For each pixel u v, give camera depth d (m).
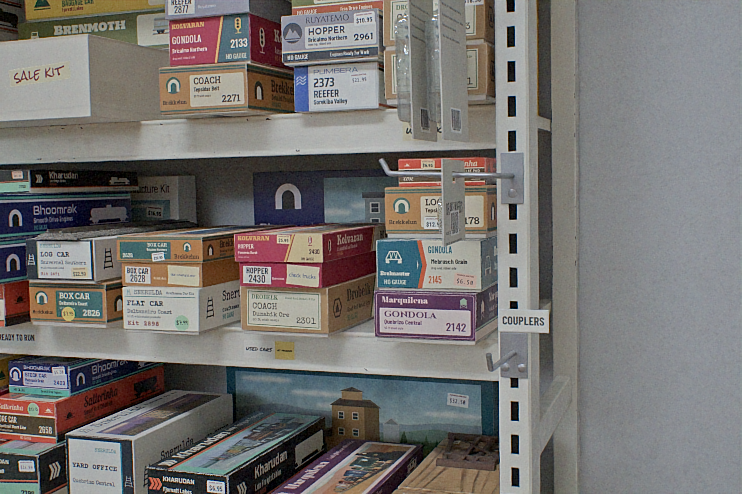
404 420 1.027
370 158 1.090
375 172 1.020
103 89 0.821
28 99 0.829
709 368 0.975
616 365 1.008
